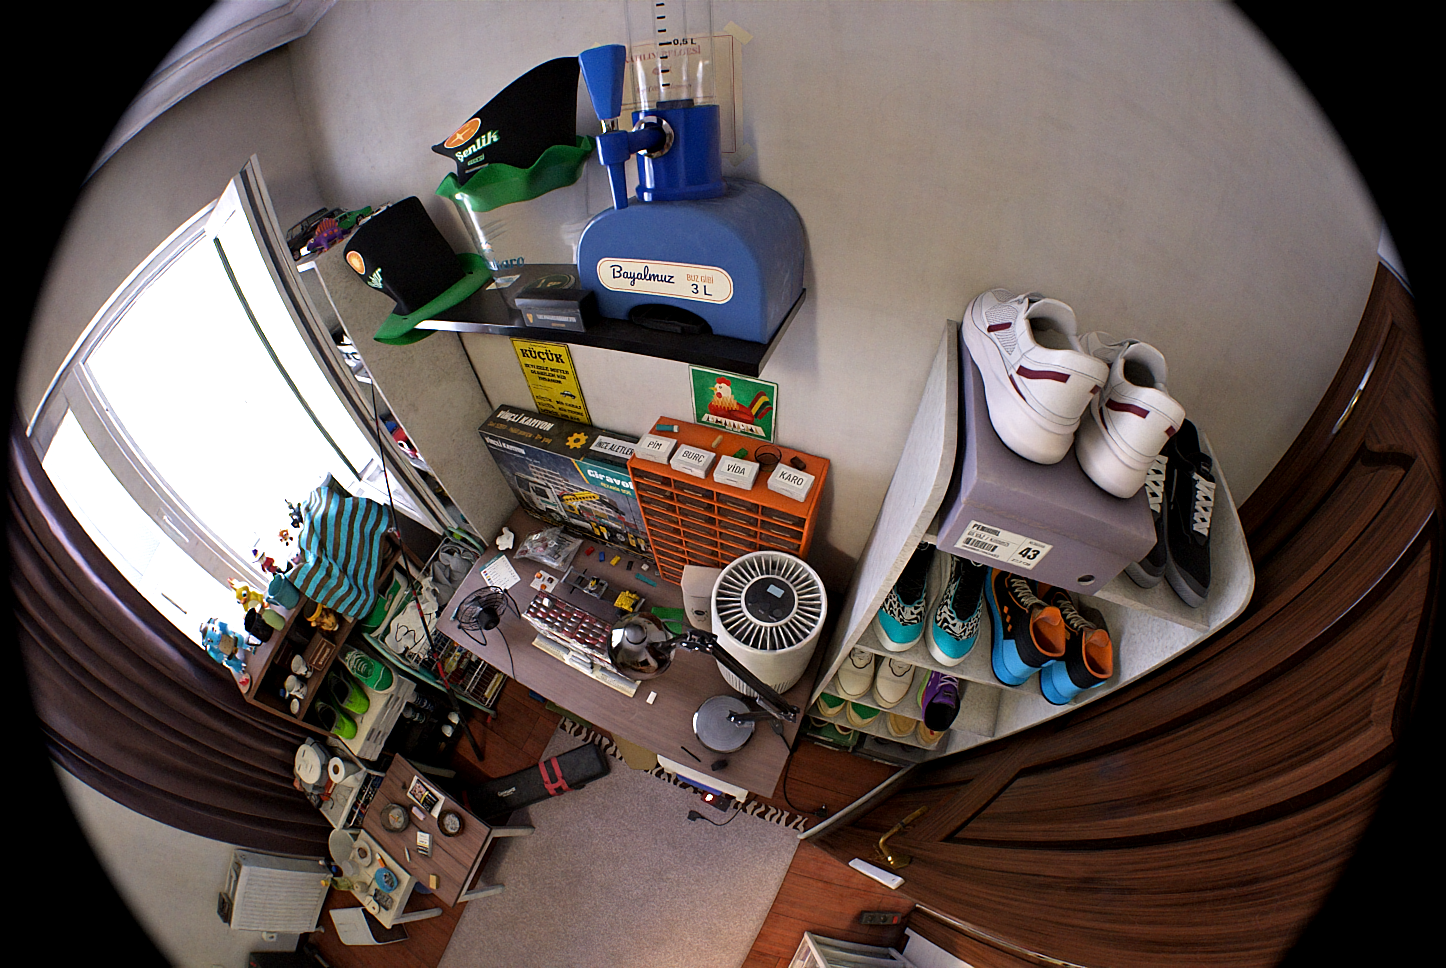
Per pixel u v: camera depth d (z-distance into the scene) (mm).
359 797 1137
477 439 1271
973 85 310
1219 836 111
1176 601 389
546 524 1491
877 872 625
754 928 1200
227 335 1345
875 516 1015
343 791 1024
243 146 369
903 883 525
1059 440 336
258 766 786
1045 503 344
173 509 627
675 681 1163
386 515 1220
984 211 442
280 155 515
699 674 1174
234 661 743
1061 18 166
